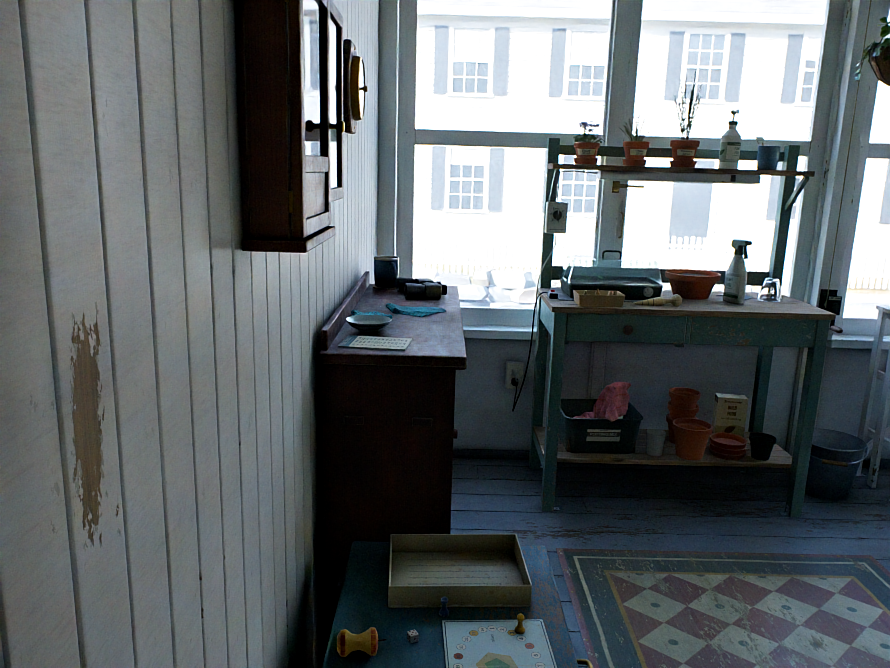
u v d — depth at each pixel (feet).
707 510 9.344
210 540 2.879
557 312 8.581
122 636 2.078
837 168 9.731
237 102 3.087
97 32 1.836
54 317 1.665
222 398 2.987
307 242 3.196
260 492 3.679
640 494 9.751
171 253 2.377
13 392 1.512
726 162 9.264
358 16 7.237
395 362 5.101
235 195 3.092
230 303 3.065
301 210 3.176
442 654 4.073
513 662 4.004
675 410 9.630
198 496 2.715
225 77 2.927
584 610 7.118
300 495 4.784
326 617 5.624
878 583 7.754
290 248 3.182
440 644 4.158
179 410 2.490
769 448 9.245
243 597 3.404
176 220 2.412
